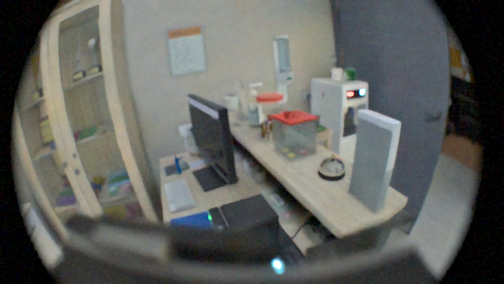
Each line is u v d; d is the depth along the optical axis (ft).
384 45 4.006
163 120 4.456
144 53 3.802
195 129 3.800
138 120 4.240
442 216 4.285
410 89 3.707
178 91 4.368
